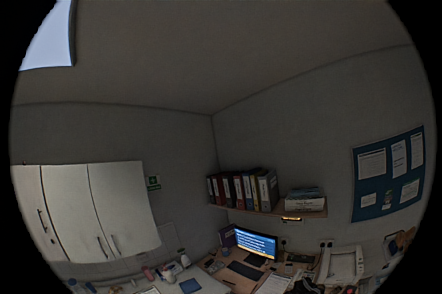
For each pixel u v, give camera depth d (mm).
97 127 665
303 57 652
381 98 388
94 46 264
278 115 1049
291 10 310
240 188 988
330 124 740
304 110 885
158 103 1036
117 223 438
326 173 758
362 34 258
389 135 358
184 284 513
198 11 325
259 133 1188
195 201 1203
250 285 560
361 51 408
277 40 520
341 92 649
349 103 612
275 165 1076
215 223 1307
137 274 481
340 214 619
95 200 388
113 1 133
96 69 395
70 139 468
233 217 1418
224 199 1189
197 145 1395
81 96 502
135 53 440
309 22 354
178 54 551
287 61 710
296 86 913
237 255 1016
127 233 457
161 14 292
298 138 931
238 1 294
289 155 986
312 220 789
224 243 1154
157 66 593
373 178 449
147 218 582
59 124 387
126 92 722
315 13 285
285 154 1012
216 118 1593
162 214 916
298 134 930
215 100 1235
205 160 1433
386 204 296
